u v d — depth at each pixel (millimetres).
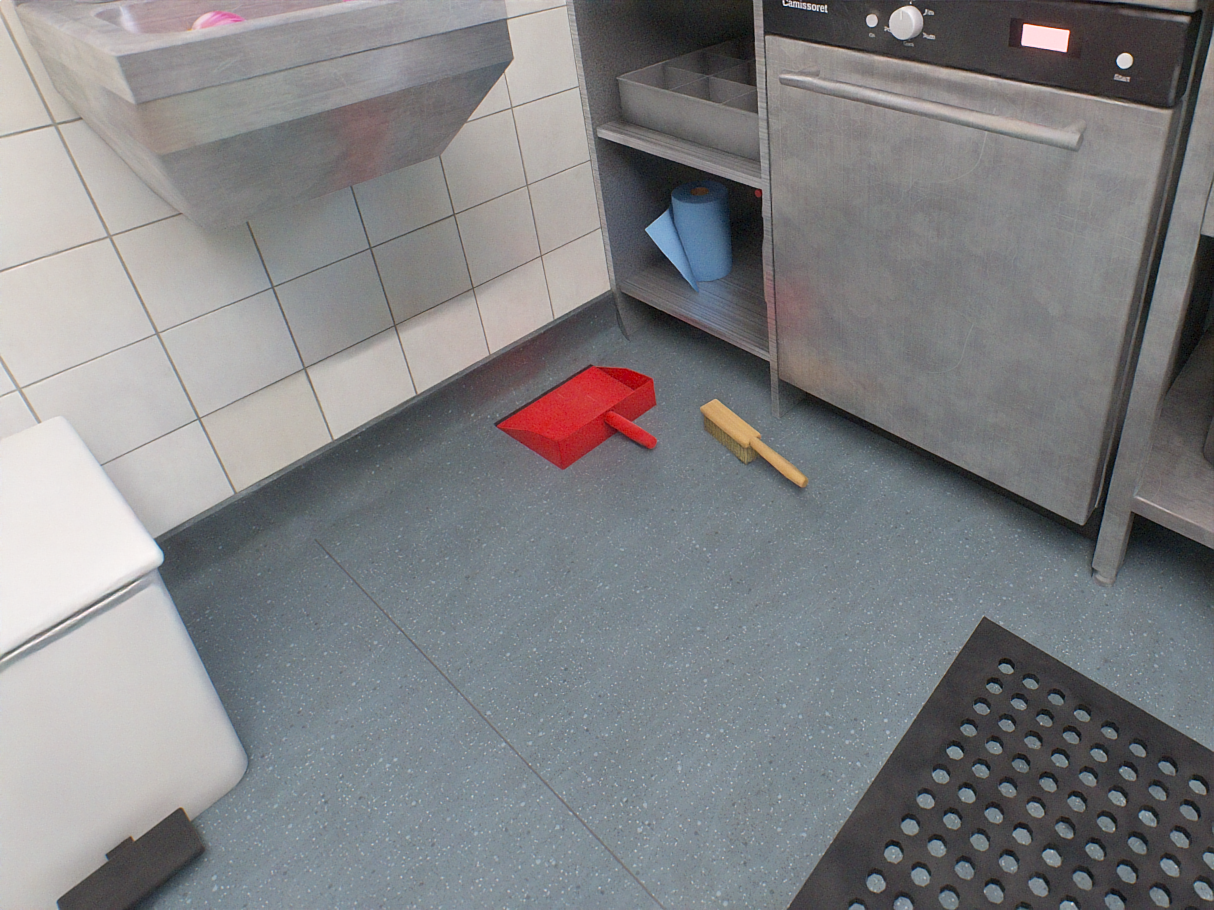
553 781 1018
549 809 989
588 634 1196
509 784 1016
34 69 958
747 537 1346
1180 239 955
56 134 990
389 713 1098
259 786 1020
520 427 1591
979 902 888
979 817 961
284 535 1353
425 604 1246
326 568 1309
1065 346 1107
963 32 1013
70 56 842
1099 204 995
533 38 1468
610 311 1812
